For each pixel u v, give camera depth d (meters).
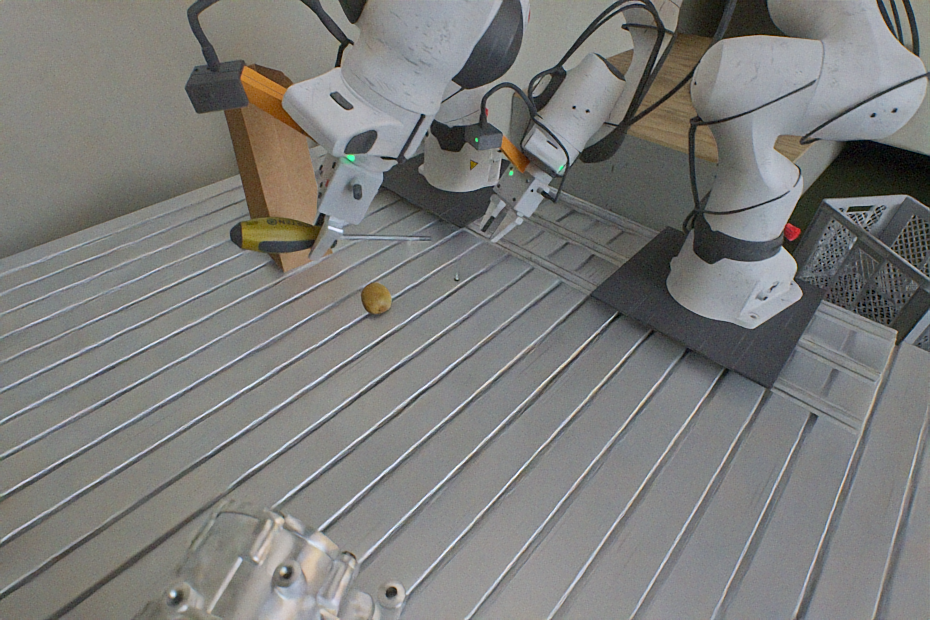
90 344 0.768
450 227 1.036
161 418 0.670
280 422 0.670
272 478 0.609
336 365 0.748
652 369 0.756
